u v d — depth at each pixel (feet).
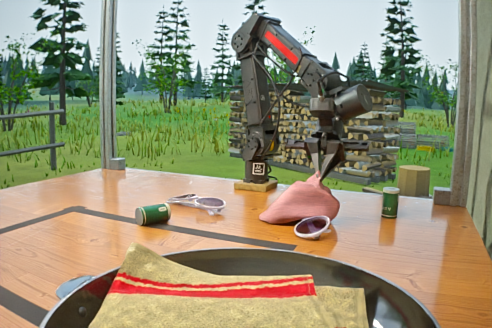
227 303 1.115
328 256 1.831
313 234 2.024
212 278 1.294
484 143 3.850
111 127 4.078
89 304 1.100
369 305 1.210
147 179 3.582
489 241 3.197
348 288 1.229
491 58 3.556
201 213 2.522
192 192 3.107
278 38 2.896
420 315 1.004
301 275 1.286
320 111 2.379
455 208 2.699
